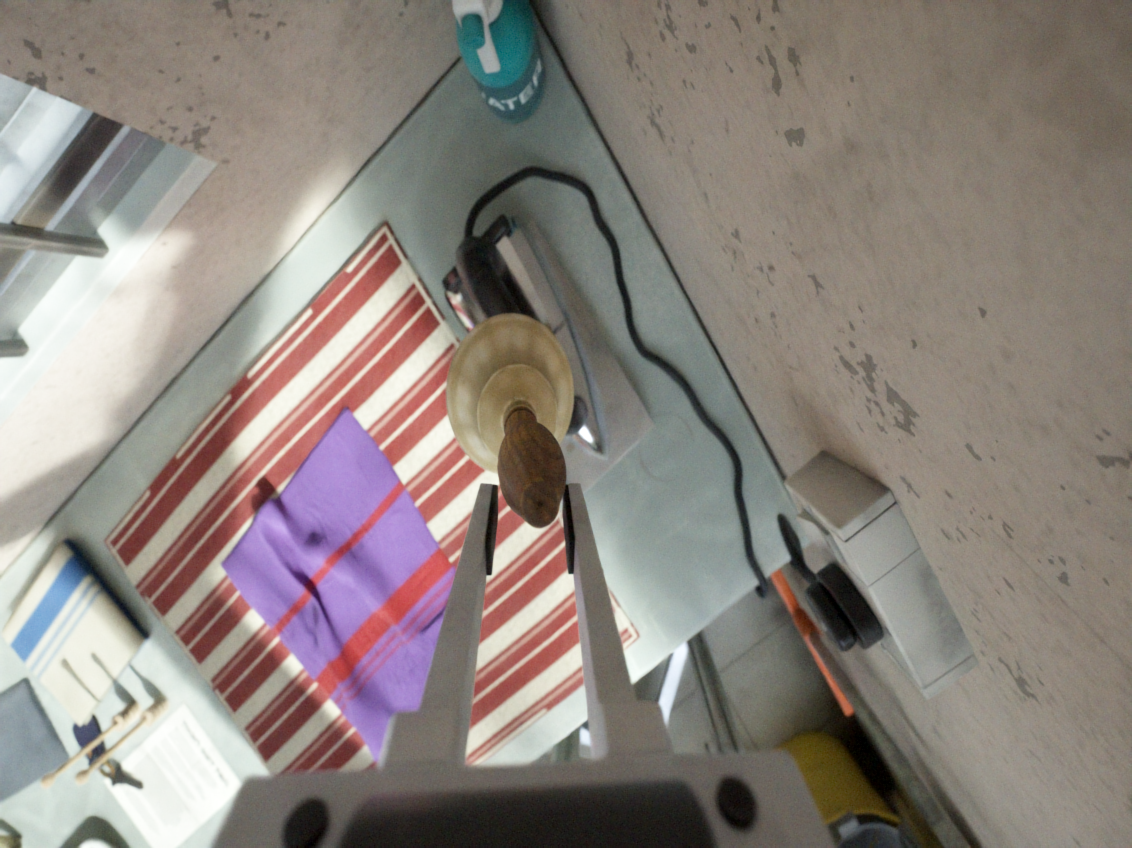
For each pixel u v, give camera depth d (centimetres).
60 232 35.5
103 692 62.3
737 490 53.8
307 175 47.9
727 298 39.0
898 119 13.4
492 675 59.8
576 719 60.6
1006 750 32.4
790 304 27.5
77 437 53.4
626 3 27.1
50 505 60.1
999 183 11.6
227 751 65.1
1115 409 11.8
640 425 53.2
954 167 12.5
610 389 52.9
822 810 122.5
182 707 64.5
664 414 54.3
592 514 56.6
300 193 49.2
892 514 27.9
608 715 9.5
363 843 5.5
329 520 58.3
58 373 43.8
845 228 18.5
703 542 56.1
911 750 73.1
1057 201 10.5
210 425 57.8
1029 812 34.7
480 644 59.4
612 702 10.1
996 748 34.2
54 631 61.6
